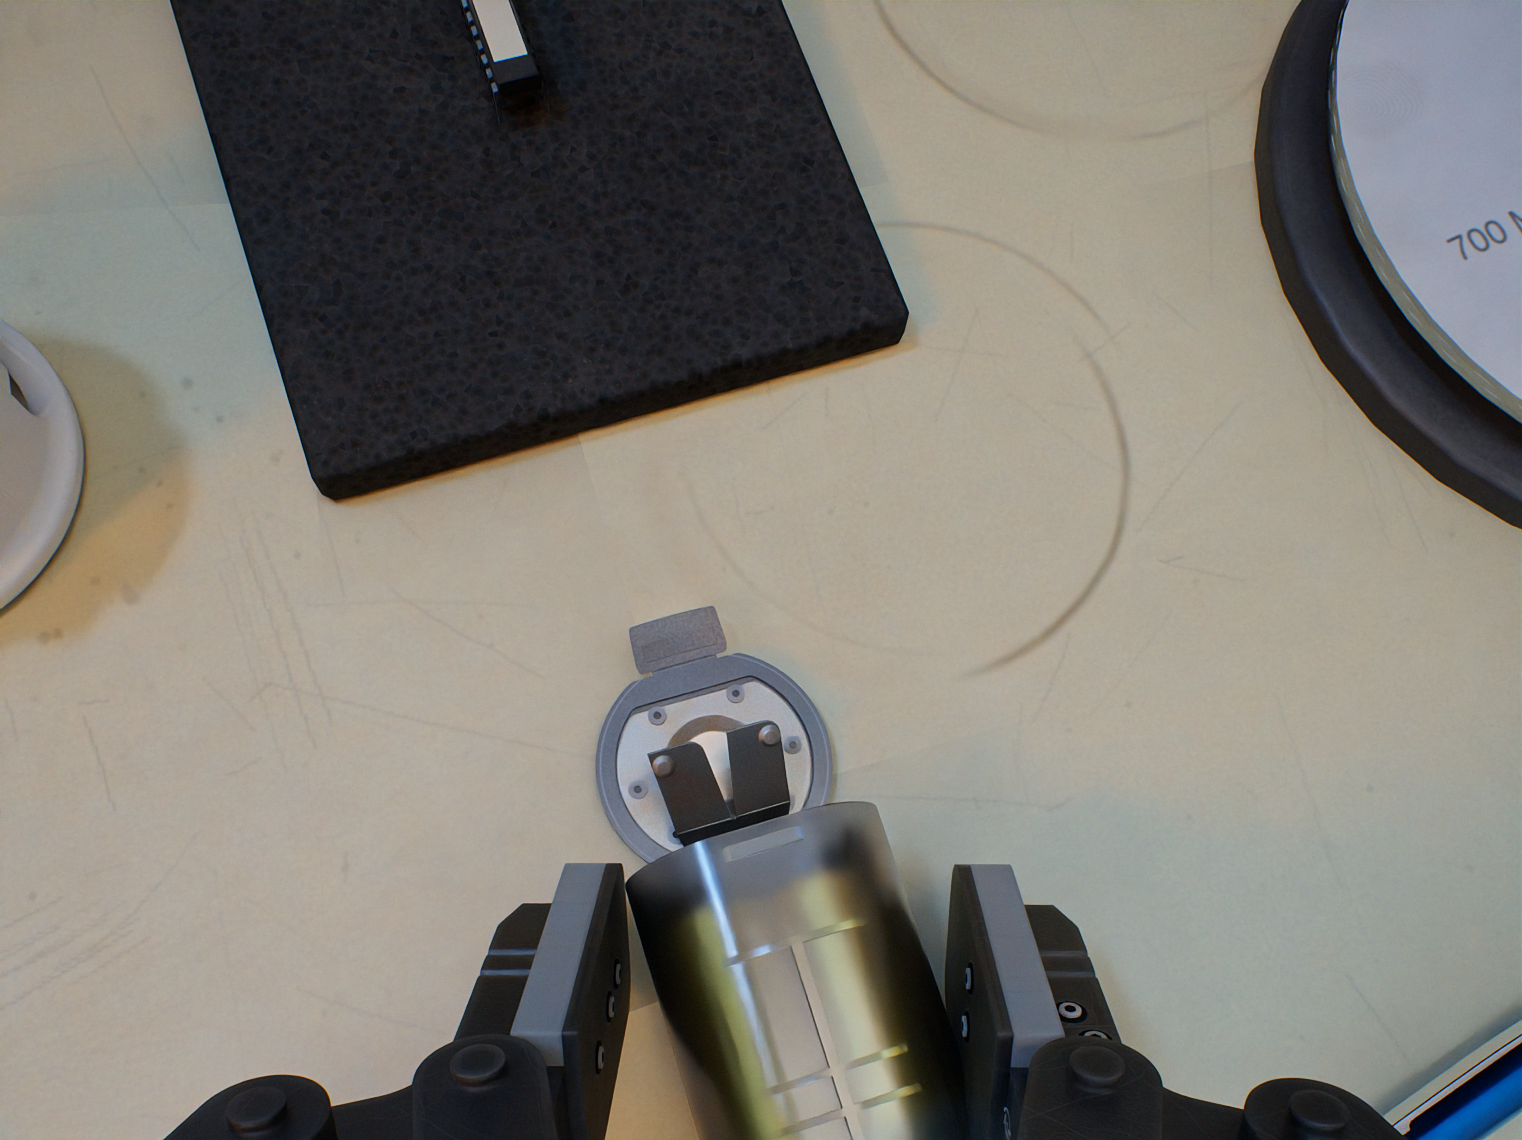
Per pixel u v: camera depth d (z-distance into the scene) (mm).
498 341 181
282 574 179
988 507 189
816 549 186
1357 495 194
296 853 171
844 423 191
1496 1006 177
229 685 175
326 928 169
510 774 175
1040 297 198
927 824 178
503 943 145
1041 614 186
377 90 189
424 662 178
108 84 195
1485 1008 177
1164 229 202
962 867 152
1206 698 185
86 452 182
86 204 190
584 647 180
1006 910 144
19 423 166
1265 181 202
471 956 169
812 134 192
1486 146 191
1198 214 203
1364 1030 175
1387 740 185
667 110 191
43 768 171
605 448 187
